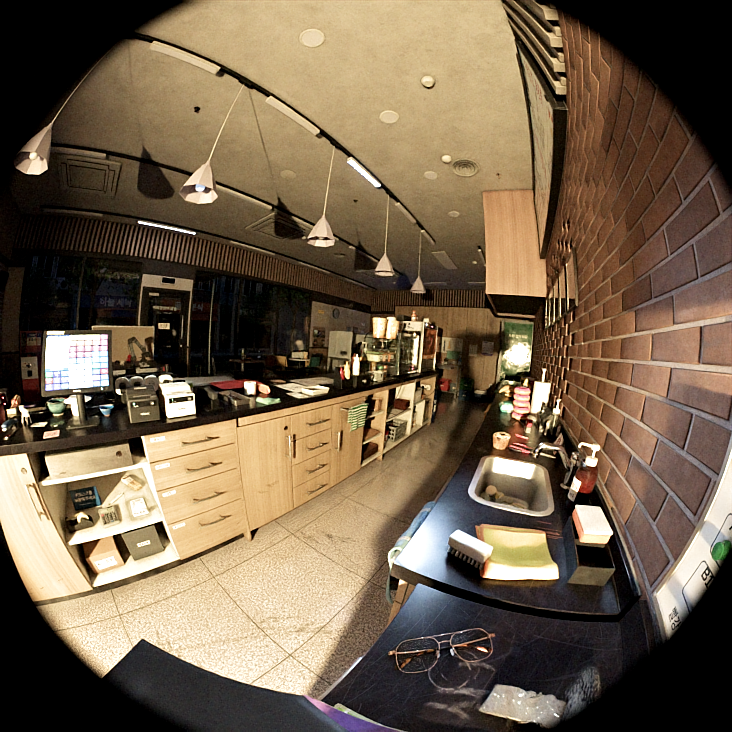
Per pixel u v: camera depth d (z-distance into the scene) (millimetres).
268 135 1669
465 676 132
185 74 666
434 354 3892
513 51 526
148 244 3261
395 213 3381
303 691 389
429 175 2306
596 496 433
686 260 157
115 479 935
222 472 1111
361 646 650
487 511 509
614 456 419
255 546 1218
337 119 1528
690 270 151
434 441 3271
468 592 286
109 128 783
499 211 2349
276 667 482
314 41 671
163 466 839
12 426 283
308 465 1664
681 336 199
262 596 863
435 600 275
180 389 985
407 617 246
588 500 425
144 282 3379
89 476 552
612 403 500
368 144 1882
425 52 742
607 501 381
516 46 432
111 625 304
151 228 3193
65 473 451
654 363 297
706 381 130
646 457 271
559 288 1372
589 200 589
